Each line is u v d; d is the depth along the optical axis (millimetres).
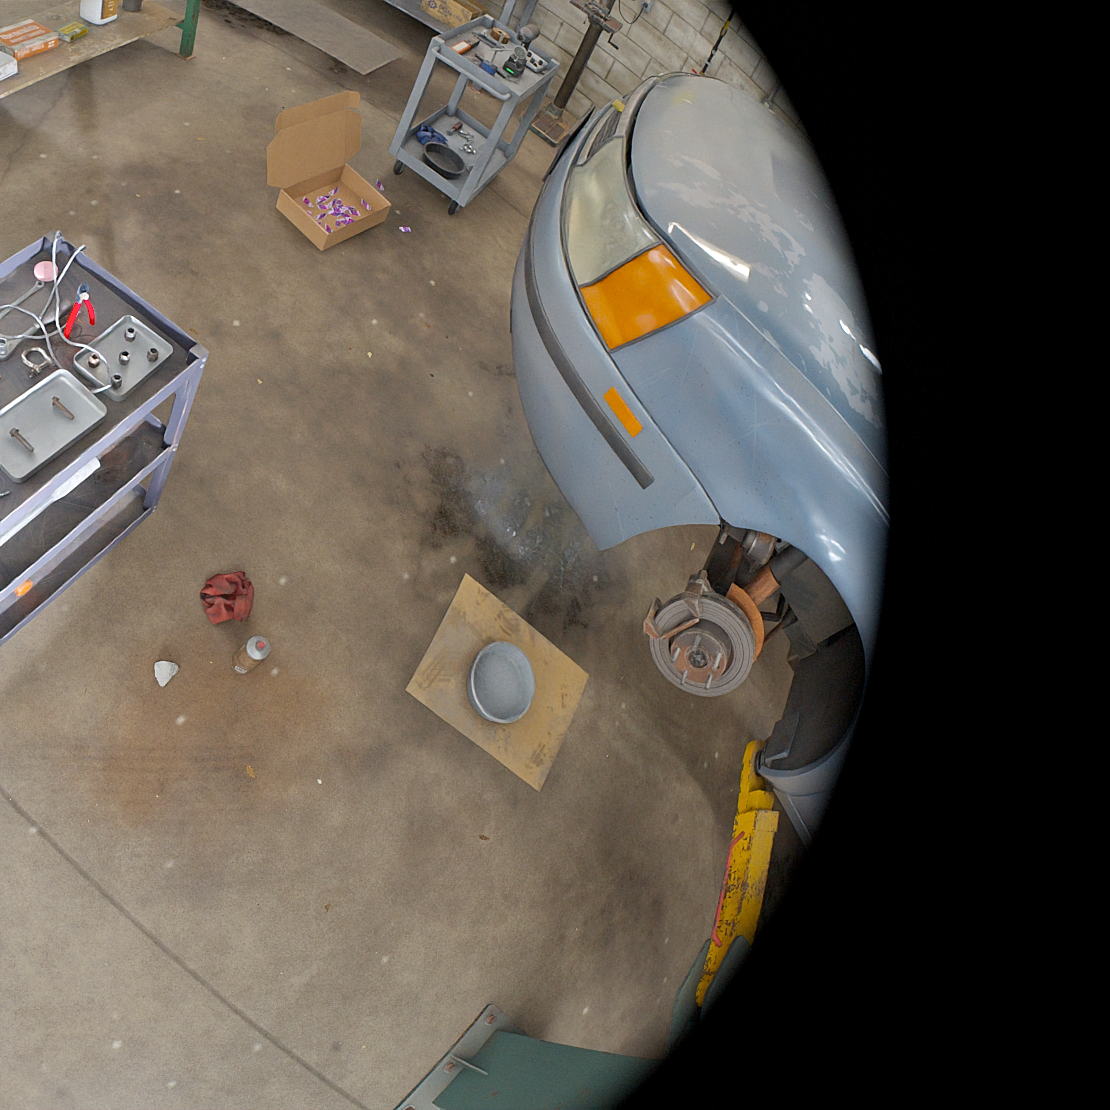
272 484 2317
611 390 944
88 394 1444
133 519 2100
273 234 2797
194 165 2962
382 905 1753
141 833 1863
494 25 2550
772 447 691
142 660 2072
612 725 1955
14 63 2852
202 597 2145
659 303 816
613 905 1671
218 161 2983
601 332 946
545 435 1161
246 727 1991
